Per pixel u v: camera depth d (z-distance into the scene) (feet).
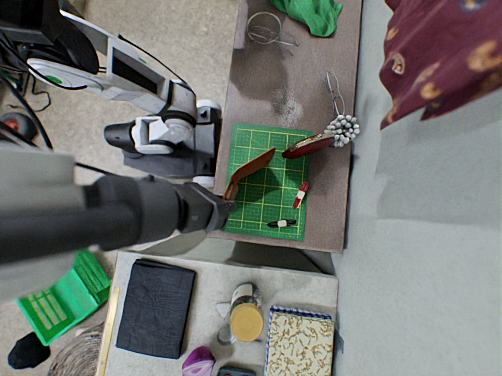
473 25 0.511
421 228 0.849
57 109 4.245
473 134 0.689
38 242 0.342
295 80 1.507
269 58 1.525
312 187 1.427
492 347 0.570
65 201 0.446
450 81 0.531
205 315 1.470
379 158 1.193
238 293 1.307
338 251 1.383
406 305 0.876
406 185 0.960
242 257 1.865
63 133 4.193
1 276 0.382
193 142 3.591
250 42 1.538
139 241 0.610
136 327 1.405
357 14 1.558
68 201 0.450
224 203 0.864
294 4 1.483
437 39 0.599
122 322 1.409
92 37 1.547
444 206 0.760
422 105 0.628
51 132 4.196
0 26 1.069
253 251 2.163
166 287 1.424
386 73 0.817
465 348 0.635
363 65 1.530
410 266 0.880
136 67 1.791
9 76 4.023
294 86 1.502
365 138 1.375
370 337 1.081
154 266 1.473
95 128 4.201
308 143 1.144
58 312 3.845
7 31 1.091
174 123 2.175
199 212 0.766
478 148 0.668
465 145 0.711
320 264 1.894
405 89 0.750
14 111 4.244
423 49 0.645
